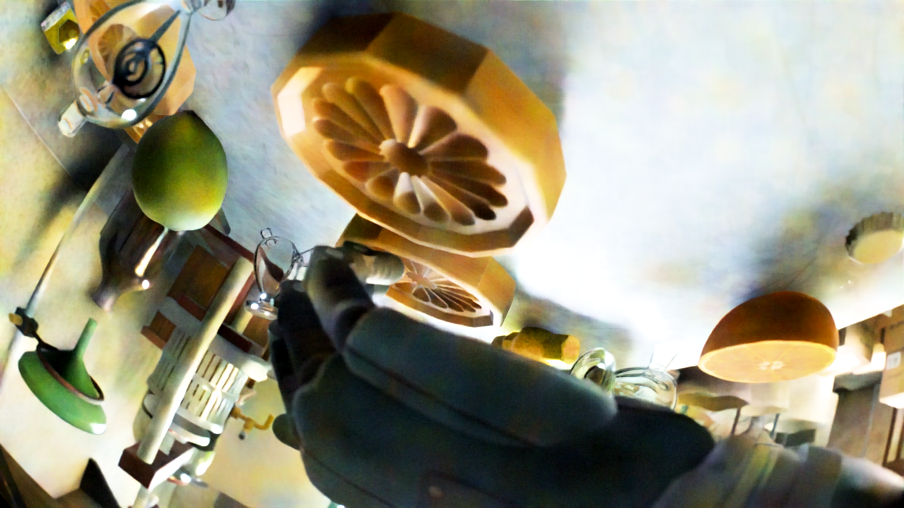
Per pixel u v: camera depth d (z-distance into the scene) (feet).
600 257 0.653
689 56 0.348
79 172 1.291
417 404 0.295
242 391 2.364
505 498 0.241
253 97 0.703
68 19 0.755
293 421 0.351
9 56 0.697
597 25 0.366
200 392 1.565
